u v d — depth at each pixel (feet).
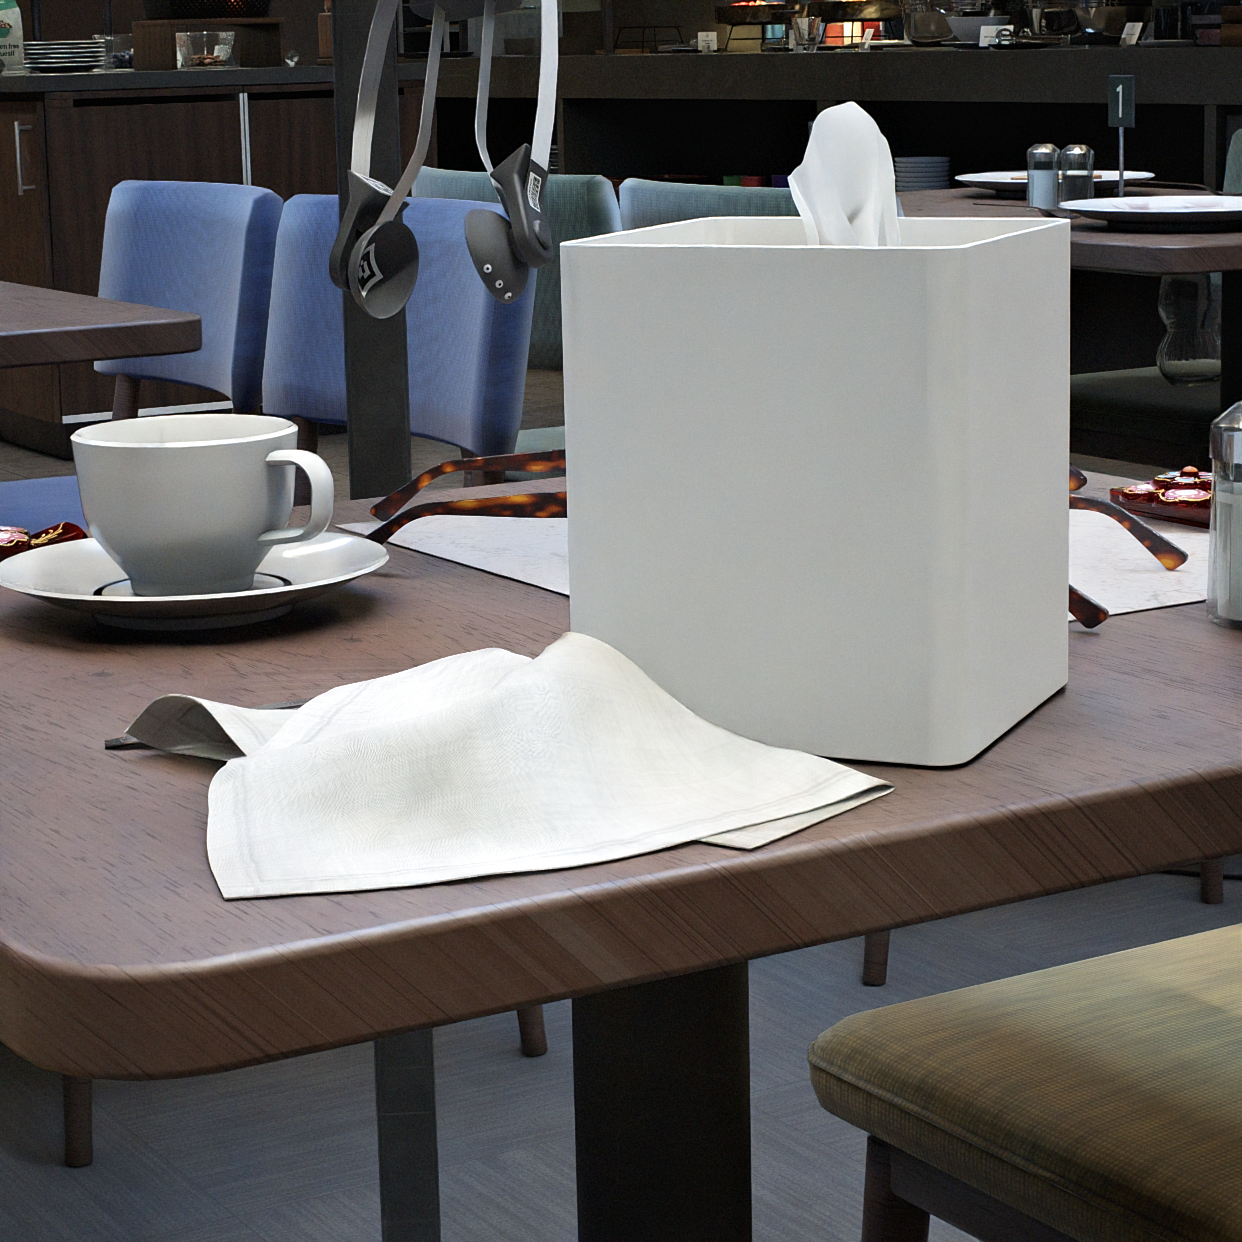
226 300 10.453
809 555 2.843
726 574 2.883
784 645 2.872
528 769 2.622
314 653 3.454
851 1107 4.733
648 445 2.890
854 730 2.859
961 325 2.754
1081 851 2.746
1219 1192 4.072
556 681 2.714
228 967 2.301
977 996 4.914
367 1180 8.170
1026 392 2.959
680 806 2.693
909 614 2.812
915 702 2.827
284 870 2.527
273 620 3.660
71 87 22.167
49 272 22.322
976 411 2.802
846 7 29.242
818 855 2.587
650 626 2.927
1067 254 3.075
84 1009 2.292
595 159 30.295
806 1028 9.347
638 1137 3.727
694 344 2.850
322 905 2.436
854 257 2.766
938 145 26.519
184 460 3.556
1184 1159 4.182
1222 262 9.772
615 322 2.879
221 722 2.895
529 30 43.363
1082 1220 4.238
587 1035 3.749
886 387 2.778
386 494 5.799
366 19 5.617
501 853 2.555
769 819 2.646
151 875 2.536
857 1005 9.557
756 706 2.897
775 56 26.571
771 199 9.436
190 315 7.953
